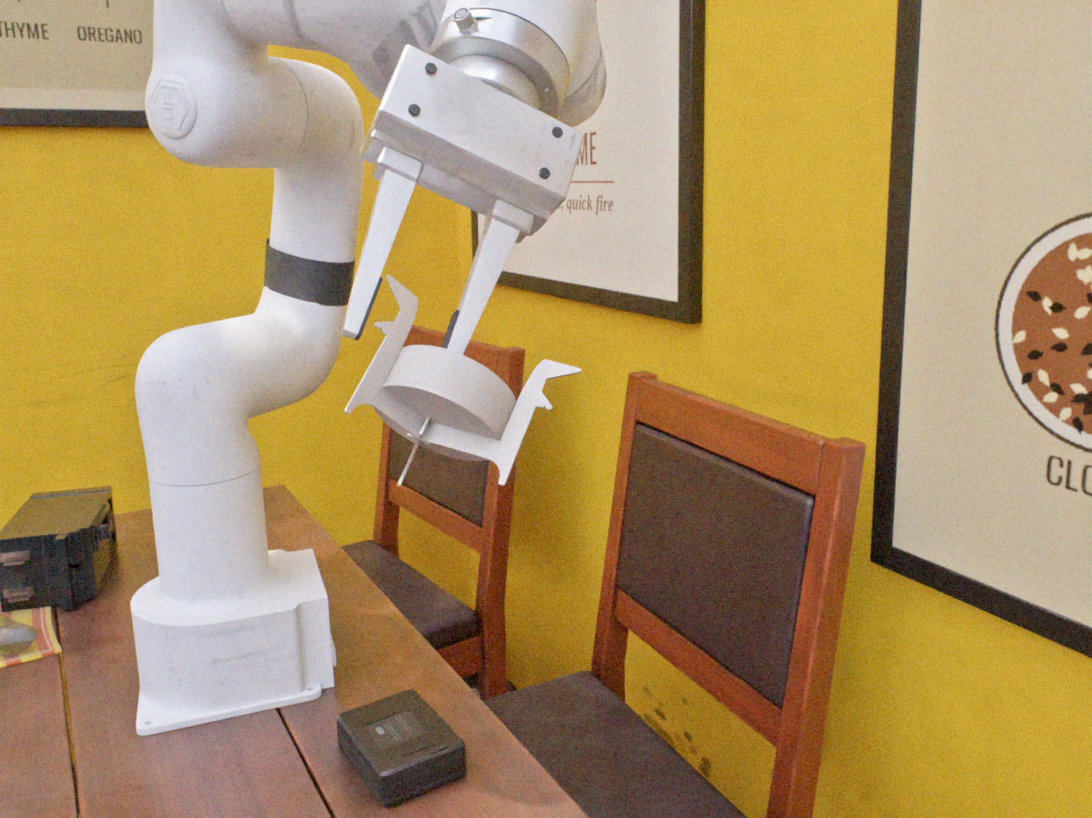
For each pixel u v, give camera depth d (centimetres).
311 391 77.6
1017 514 86.7
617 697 125.3
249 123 62.0
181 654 67.7
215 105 60.1
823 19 102.5
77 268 158.5
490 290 46.8
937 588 95.2
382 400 42.8
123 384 165.1
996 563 89.2
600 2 135.4
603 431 152.6
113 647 79.6
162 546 69.2
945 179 89.2
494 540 149.5
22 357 156.4
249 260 172.8
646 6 126.1
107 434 165.1
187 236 166.7
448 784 61.0
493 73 48.1
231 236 170.5
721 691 109.3
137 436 167.7
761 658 102.3
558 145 48.8
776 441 101.5
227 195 169.0
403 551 198.8
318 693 71.3
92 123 154.1
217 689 68.5
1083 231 78.2
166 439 66.7
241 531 69.9
